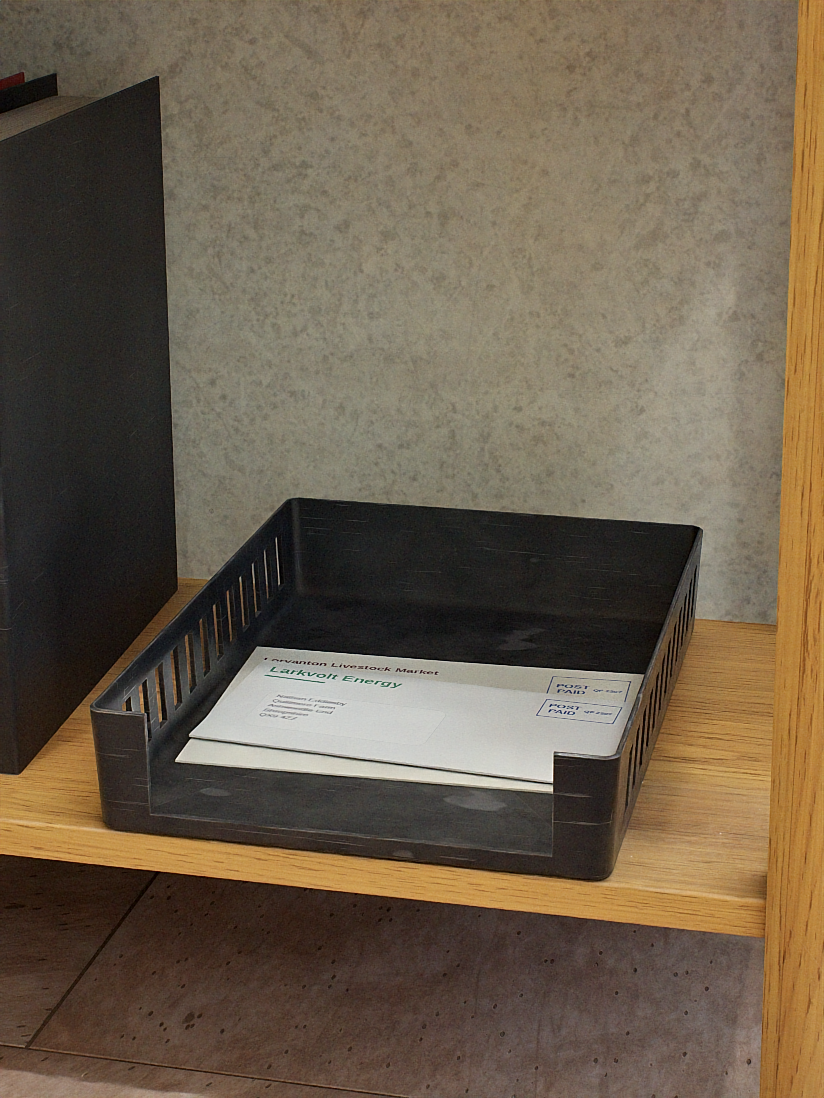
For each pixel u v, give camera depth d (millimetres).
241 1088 1212
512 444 1418
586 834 1036
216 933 1375
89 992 1308
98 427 1251
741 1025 1272
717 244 1349
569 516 1353
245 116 1392
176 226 1425
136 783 1083
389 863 1069
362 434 1439
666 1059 1238
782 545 965
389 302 1408
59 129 1161
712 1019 1278
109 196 1246
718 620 1370
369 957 1346
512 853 1049
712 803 1126
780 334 1357
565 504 1422
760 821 1106
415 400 1424
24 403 1134
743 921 1035
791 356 937
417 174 1378
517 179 1365
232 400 1453
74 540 1222
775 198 1332
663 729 1214
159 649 1166
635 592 1354
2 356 1101
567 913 1055
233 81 1387
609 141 1344
